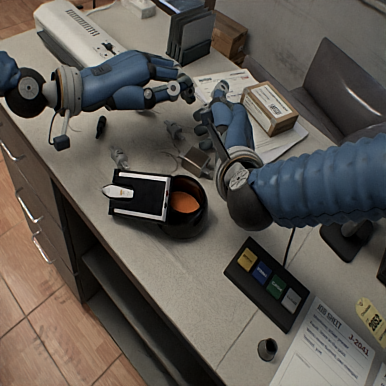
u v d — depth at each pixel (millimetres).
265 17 2145
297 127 888
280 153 812
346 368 543
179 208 654
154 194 567
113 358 1302
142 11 1053
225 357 520
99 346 1316
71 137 717
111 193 605
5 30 2414
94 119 763
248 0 2174
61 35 830
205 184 718
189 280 584
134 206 582
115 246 592
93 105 601
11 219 1549
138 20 1066
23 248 1481
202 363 521
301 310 593
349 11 1752
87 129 740
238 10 2267
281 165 405
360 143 320
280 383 510
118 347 1330
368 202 309
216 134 444
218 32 2145
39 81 545
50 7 879
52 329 1313
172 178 585
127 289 1028
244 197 431
